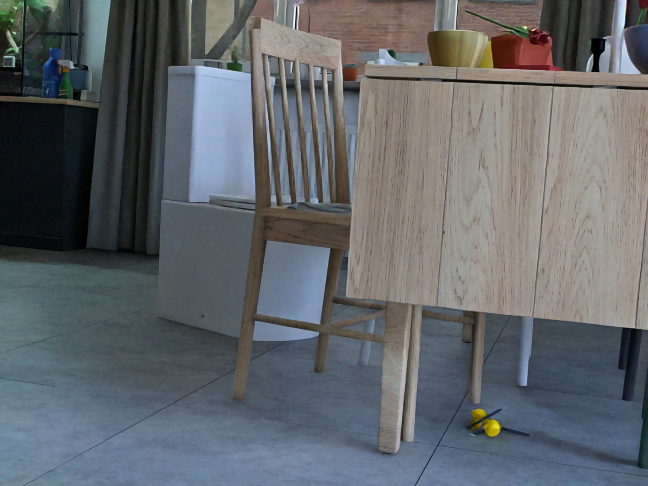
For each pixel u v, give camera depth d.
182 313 2.967
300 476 1.627
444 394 2.272
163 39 4.466
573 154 1.532
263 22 2.035
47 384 2.124
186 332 2.829
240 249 2.771
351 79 4.457
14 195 4.644
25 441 1.715
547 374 2.569
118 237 4.748
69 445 1.710
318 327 1.977
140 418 1.909
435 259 1.613
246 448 1.761
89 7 4.960
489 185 1.576
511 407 2.188
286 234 2.007
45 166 4.578
